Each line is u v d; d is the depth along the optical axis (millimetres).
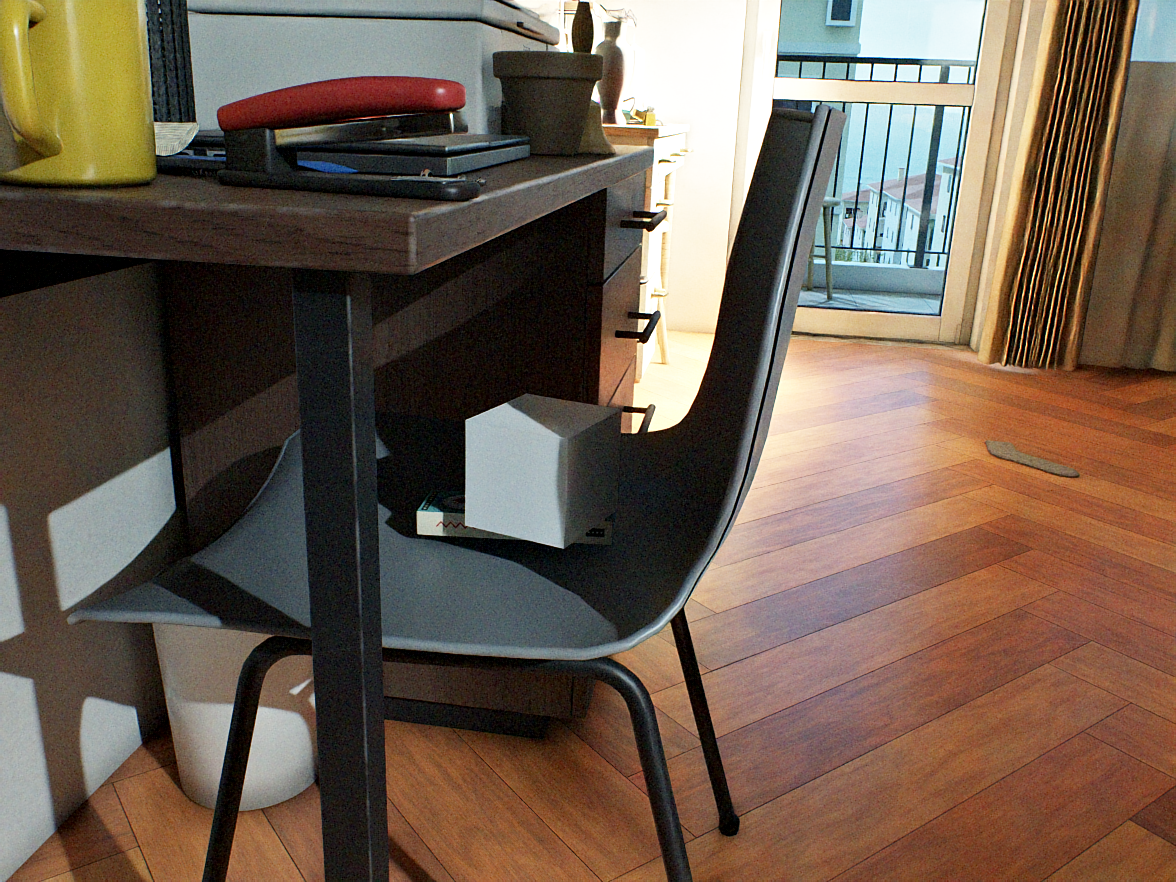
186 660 1115
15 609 1049
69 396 1106
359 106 511
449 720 1359
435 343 1178
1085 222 3277
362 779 572
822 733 1383
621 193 1213
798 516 2133
